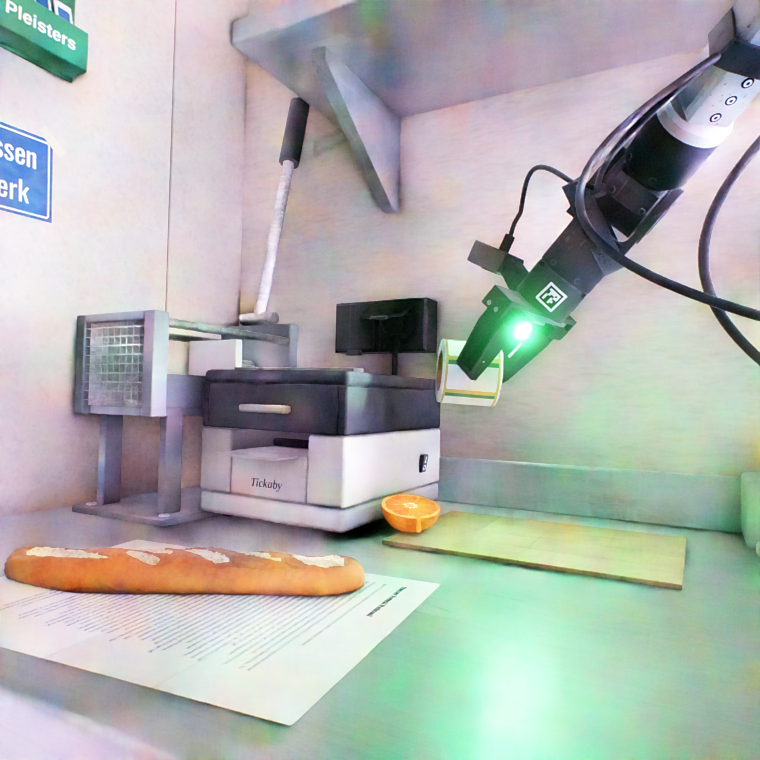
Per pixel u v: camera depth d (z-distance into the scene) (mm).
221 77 971
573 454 740
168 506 639
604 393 726
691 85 430
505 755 229
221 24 971
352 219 909
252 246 1002
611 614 385
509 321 547
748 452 652
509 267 600
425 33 664
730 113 434
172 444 644
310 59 720
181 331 898
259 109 1007
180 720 249
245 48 700
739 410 658
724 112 433
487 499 768
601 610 392
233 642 327
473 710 262
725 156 674
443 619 370
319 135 945
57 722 253
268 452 619
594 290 736
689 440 680
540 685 286
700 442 675
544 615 381
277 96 989
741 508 602
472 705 266
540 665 308
